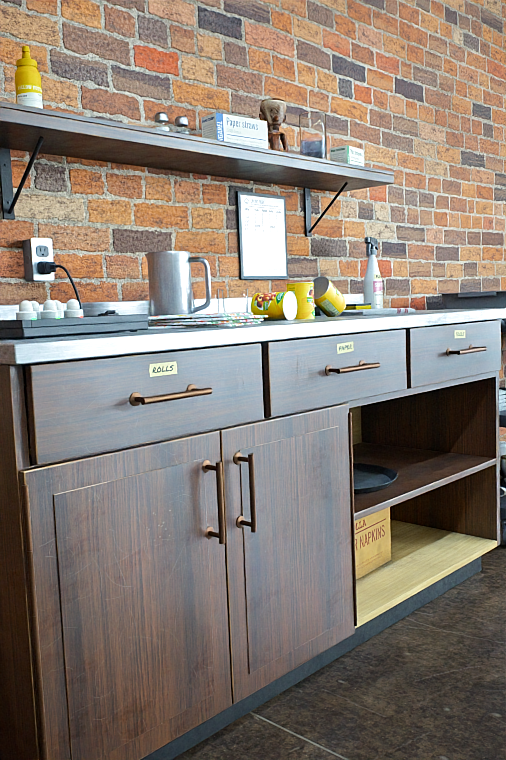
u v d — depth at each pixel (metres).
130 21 2.064
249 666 1.634
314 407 1.767
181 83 2.205
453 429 2.627
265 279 2.493
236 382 1.573
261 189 2.472
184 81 2.213
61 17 1.908
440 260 3.333
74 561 1.296
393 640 2.102
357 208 2.865
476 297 2.973
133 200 2.095
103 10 1.999
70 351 1.259
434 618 2.234
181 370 1.460
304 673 1.908
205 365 1.506
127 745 1.400
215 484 1.540
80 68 1.955
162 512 1.436
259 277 2.469
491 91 3.622
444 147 3.320
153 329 1.657
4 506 1.277
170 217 2.195
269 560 1.668
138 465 1.393
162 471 1.432
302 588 1.757
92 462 1.318
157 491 1.425
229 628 1.591
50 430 1.255
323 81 2.685
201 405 1.503
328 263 2.748
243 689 1.626
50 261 1.859
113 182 2.044
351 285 2.857
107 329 1.480
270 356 1.647
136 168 2.099
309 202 2.643
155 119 1.969
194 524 1.498
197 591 1.512
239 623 1.609
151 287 1.914
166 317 1.655
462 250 3.475
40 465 1.266
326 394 1.799
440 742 1.612
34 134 1.675
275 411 1.666
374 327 1.908
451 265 3.406
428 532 2.673
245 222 2.411
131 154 1.936
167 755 1.580
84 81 1.965
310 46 2.625
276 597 1.690
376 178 2.535
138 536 1.396
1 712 1.367
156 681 1.442
